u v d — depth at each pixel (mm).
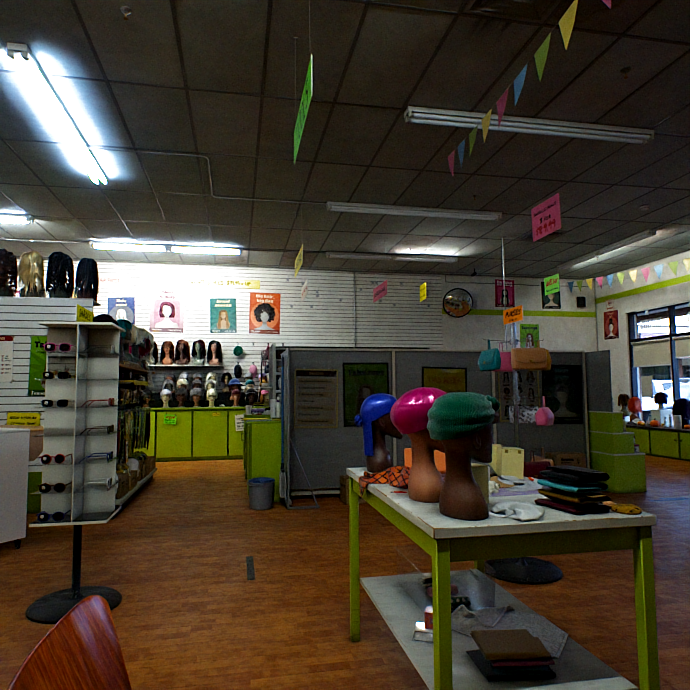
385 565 3640
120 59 3985
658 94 4516
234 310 10534
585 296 12047
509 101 4595
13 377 5376
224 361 10420
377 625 2709
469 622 2051
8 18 3541
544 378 6498
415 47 3857
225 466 8547
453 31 3710
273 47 3859
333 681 2189
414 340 11207
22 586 3295
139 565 3679
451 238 8781
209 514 5198
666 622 2719
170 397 9507
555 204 5352
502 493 1956
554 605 2944
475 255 9870
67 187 6457
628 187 6601
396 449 6080
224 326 10472
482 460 1652
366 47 3859
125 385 6561
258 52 3908
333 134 5177
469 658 1784
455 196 6842
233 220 7734
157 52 3904
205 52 3887
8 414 5338
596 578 3359
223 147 5447
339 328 10922
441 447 1863
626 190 6698
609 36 3781
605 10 3505
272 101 4584
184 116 4826
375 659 2366
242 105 4642
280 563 3699
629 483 6133
